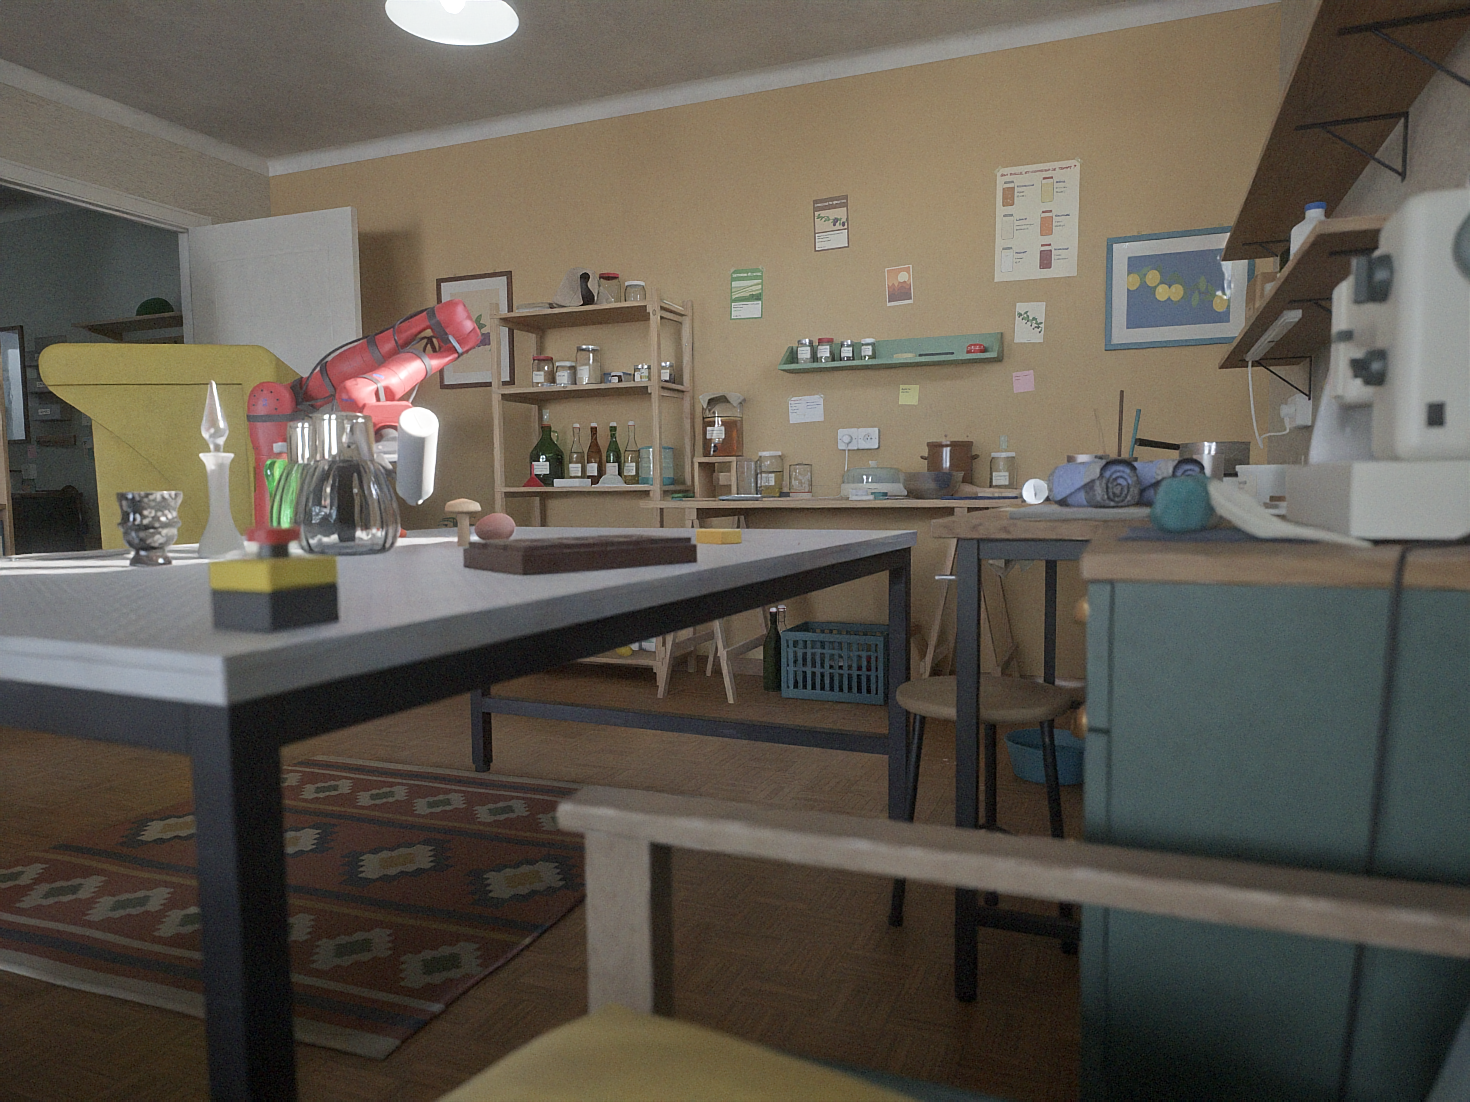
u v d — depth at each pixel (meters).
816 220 3.998
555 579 1.164
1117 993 0.781
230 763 0.671
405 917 1.863
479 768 2.830
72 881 2.052
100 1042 1.460
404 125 4.556
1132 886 0.636
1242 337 2.187
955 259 3.804
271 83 4.070
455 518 4.538
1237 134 3.412
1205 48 3.429
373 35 3.651
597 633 1.082
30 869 2.116
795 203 4.026
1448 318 0.780
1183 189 3.489
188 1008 1.540
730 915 1.868
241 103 4.277
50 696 0.750
